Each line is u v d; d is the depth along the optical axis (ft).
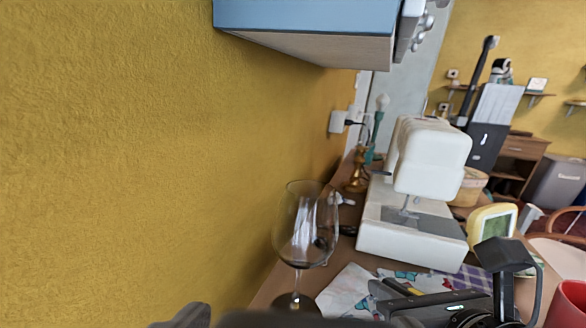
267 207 1.663
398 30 0.903
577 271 3.236
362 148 2.620
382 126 7.948
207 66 0.823
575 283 1.211
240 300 1.592
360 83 7.504
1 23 0.382
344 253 1.725
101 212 0.599
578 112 8.376
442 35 6.678
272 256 2.037
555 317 1.138
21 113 0.427
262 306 1.267
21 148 0.437
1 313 0.464
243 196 1.292
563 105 8.424
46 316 0.538
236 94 1.018
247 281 1.631
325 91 2.437
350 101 4.302
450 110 8.915
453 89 9.170
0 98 0.399
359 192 2.748
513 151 8.123
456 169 1.417
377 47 0.901
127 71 0.580
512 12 7.965
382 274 1.518
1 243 0.441
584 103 7.607
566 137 8.710
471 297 0.804
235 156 1.124
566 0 7.524
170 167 0.773
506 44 8.287
